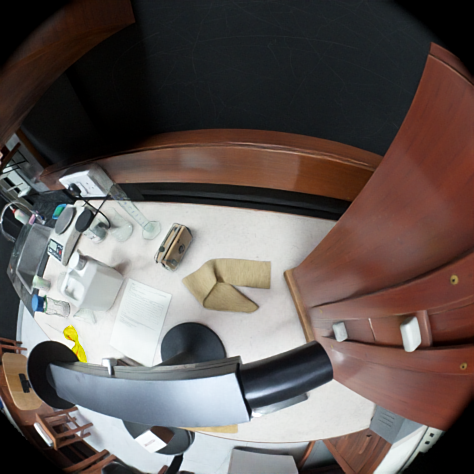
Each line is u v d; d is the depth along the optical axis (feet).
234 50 0.500
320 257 0.725
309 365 0.318
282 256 1.368
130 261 1.453
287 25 0.321
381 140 0.717
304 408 0.784
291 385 0.295
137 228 1.617
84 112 0.729
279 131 0.925
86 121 0.810
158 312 1.224
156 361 1.041
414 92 0.317
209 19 0.331
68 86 0.477
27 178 1.483
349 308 0.496
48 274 1.449
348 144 0.852
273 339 1.084
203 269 1.344
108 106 0.794
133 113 0.881
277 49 0.460
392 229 0.303
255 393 0.294
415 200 0.216
